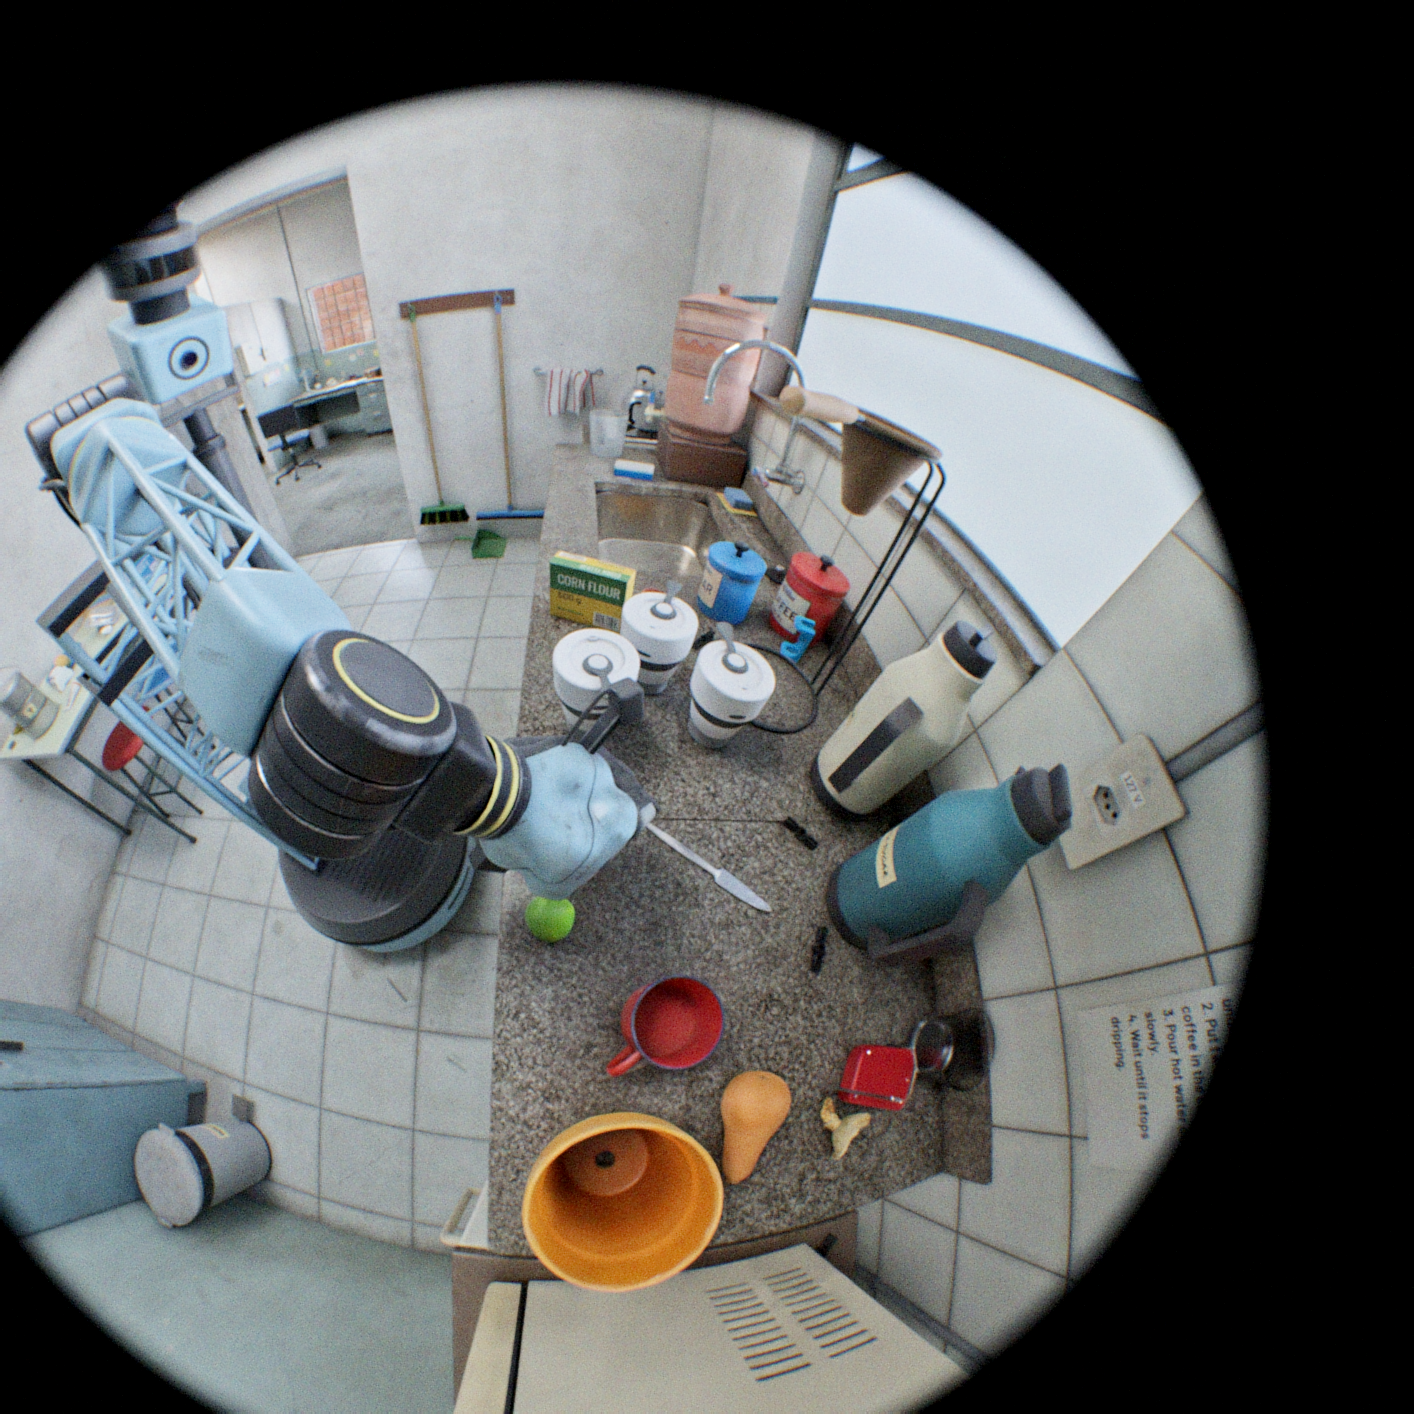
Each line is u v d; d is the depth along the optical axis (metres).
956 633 0.266
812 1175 0.287
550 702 0.558
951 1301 0.156
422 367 1.343
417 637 1.864
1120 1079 0.118
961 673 0.271
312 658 0.138
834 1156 0.277
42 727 0.697
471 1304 0.240
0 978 0.619
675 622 0.476
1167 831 0.124
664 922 0.427
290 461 3.631
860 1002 0.376
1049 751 0.248
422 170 0.518
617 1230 0.233
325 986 1.148
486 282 0.999
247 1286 0.404
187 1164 0.549
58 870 0.963
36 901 0.839
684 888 0.444
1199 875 0.094
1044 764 0.255
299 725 0.139
